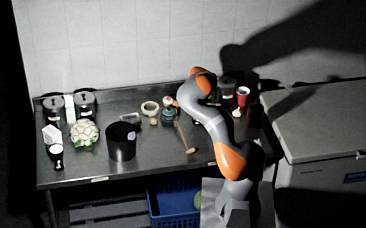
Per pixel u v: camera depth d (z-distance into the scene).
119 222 3.854
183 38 3.474
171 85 3.652
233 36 3.535
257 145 2.769
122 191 4.061
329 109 3.600
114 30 3.346
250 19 3.478
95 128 3.325
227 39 3.540
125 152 3.200
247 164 2.696
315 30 3.625
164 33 3.425
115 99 3.639
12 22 5.927
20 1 3.117
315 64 3.807
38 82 3.479
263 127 3.717
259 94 3.725
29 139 4.605
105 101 3.634
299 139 3.394
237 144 2.747
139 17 3.322
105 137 3.407
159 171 3.236
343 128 3.467
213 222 2.936
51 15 3.206
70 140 3.388
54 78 3.483
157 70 3.591
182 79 3.675
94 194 4.040
